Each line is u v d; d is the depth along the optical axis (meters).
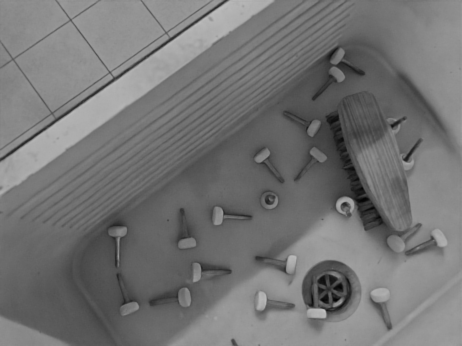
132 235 0.568
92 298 0.555
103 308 0.554
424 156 0.589
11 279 0.426
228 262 0.564
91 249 0.564
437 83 0.548
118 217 0.569
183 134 0.476
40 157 0.328
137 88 0.337
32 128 1.197
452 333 0.478
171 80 0.348
